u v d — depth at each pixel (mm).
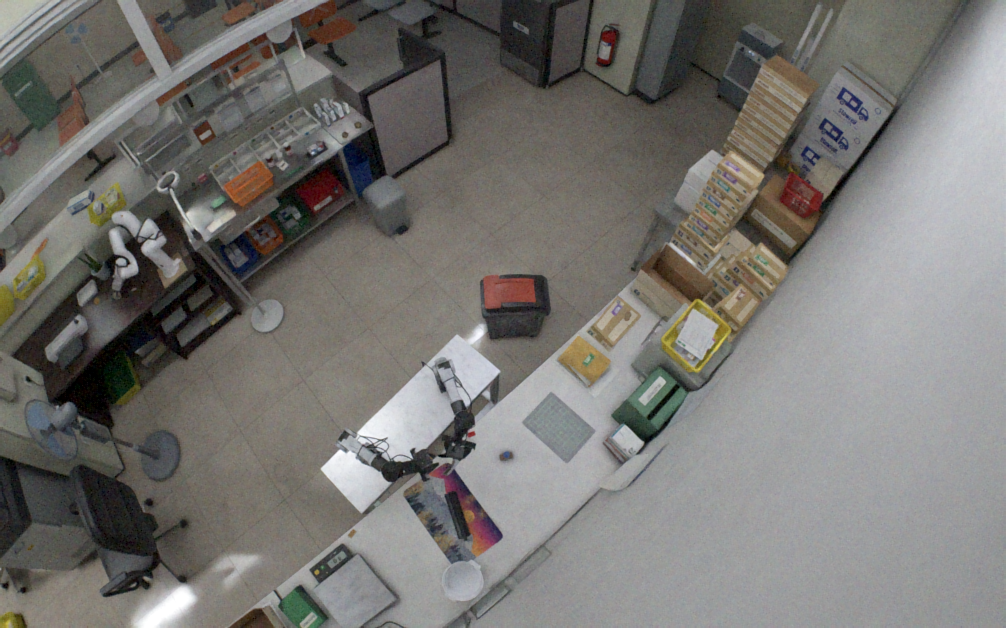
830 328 799
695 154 4079
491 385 2622
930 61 1826
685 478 955
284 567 2589
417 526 2052
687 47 3888
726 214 2037
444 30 4987
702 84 4597
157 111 2006
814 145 2797
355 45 4897
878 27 2033
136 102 1804
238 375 3149
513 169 3948
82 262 2559
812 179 2616
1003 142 391
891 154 1457
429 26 5040
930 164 770
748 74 3980
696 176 2556
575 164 3980
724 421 1072
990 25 700
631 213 3748
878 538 247
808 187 2474
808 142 2825
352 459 2238
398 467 1769
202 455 2886
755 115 2612
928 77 1591
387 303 3394
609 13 3811
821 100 2518
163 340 2895
